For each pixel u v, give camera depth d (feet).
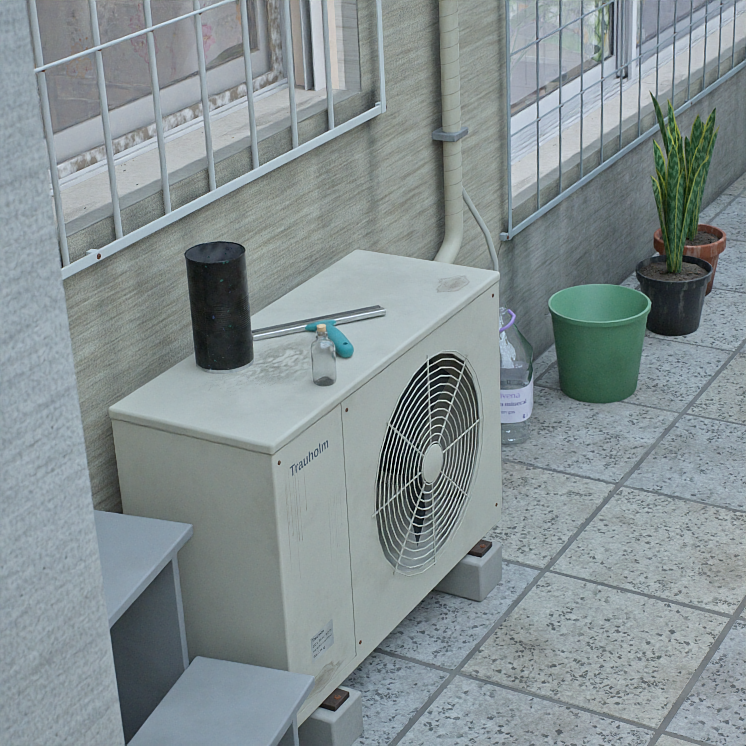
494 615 10.559
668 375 13.718
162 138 8.942
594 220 14.788
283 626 8.721
